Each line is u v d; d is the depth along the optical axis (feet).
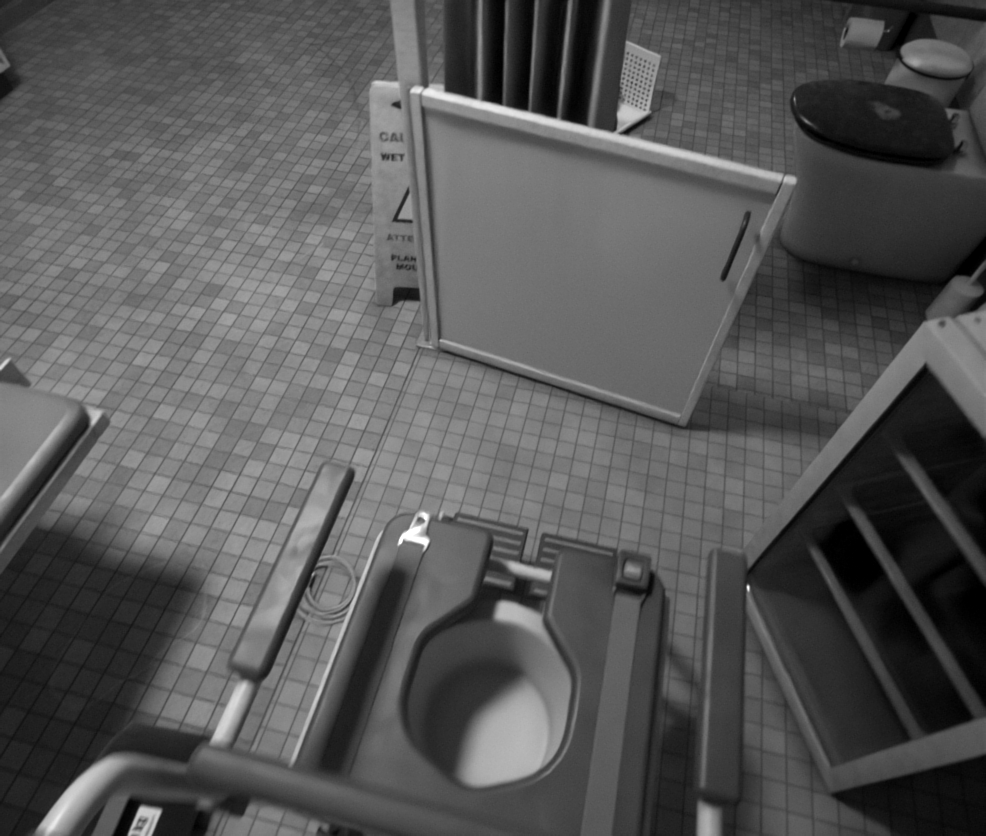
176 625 4.760
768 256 7.336
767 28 10.598
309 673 4.587
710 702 2.304
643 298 4.931
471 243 5.150
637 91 8.793
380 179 5.837
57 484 3.562
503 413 5.944
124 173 7.836
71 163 7.916
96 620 4.763
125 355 6.210
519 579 5.034
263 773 1.623
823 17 10.899
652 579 3.250
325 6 10.540
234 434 5.733
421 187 4.866
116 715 4.402
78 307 6.549
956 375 2.718
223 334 6.403
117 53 9.465
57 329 6.372
